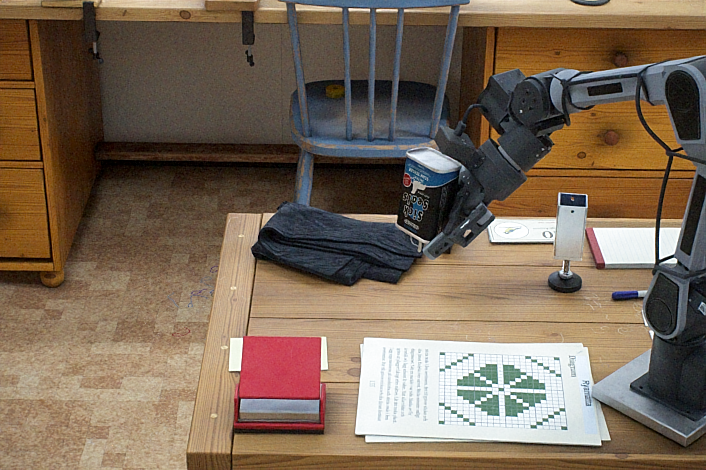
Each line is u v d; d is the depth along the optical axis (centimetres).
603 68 321.4
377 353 191.0
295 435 176.1
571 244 202.3
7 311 343.3
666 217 339.8
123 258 365.5
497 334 196.2
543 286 207.2
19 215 340.5
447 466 173.6
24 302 346.8
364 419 178.4
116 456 296.3
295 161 388.5
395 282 207.1
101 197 393.7
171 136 407.2
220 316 199.1
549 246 217.2
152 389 316.7
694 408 177.8
